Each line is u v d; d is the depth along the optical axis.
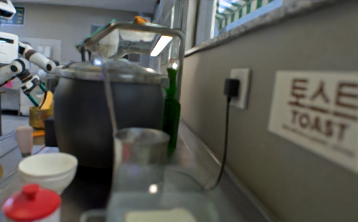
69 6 5.059
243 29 0.471
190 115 0.965
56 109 0.575
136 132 0.529
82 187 0.497
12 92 4.536
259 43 0.437
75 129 0.540
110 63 0.583
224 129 0.585
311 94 0.287
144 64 5.547
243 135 0.480
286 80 0.343
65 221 0.371
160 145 0.434
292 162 0.319
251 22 0.436
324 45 0.270
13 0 4.786
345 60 0.237
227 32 0.560
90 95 0.530
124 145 0.420
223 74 0.618
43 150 0.820
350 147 0.221
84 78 0.536
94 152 0.549
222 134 0.596
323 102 0.265
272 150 0.372
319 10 0.279
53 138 0.616
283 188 0.334
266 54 0.410
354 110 0.220
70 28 5.139
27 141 0.719
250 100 0.460
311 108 0.286
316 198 0.265
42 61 1.462
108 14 5.235
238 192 0.422
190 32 1.183
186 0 1.234
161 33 0.901
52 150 0.697
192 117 0.928
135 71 0.571
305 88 0.299
